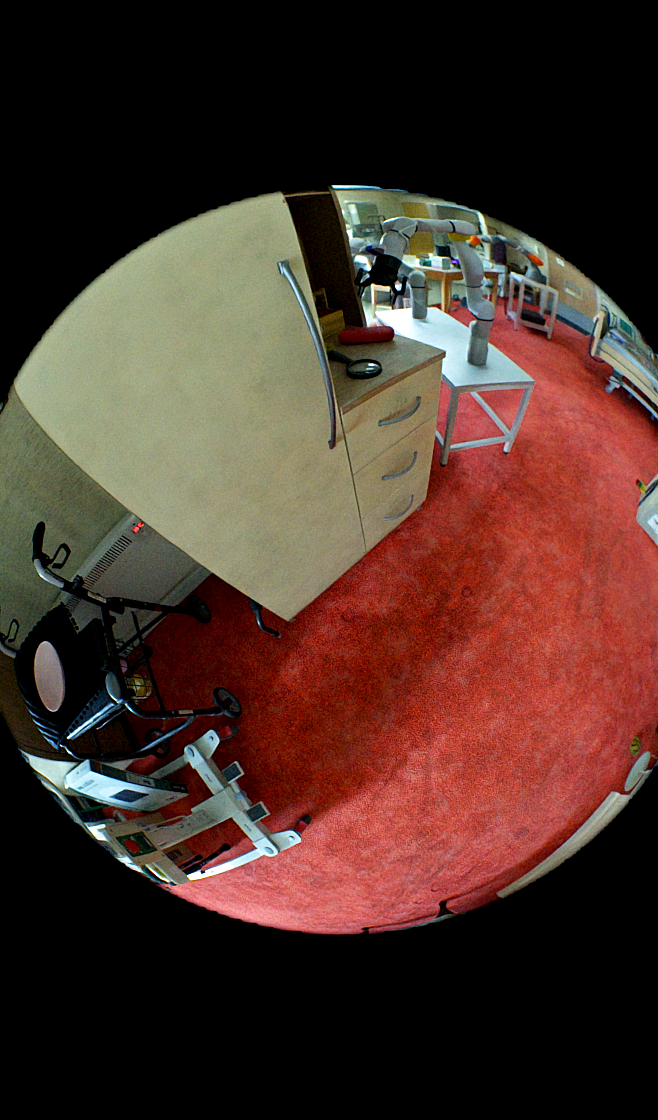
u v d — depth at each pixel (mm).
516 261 2068
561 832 544
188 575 1264
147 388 270
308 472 611
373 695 1019
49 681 430
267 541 678
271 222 166
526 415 1498
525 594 1072
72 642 538
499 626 1042
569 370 1714
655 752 481
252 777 931
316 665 1101
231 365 330
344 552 1020
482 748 858
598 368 1742
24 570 569
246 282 241
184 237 120
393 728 954
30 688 391
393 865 681
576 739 765
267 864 725
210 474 442
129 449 308
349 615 1166
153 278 155
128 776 678
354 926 430
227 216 118
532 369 1730
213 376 325
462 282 3019
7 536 453
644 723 646
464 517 1266
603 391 1566
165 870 368
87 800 774
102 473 297
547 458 1337
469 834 696
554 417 1468
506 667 970
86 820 591
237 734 1018
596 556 1065
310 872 697
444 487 1351
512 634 1018
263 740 997
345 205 1610
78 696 464
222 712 906
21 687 375
